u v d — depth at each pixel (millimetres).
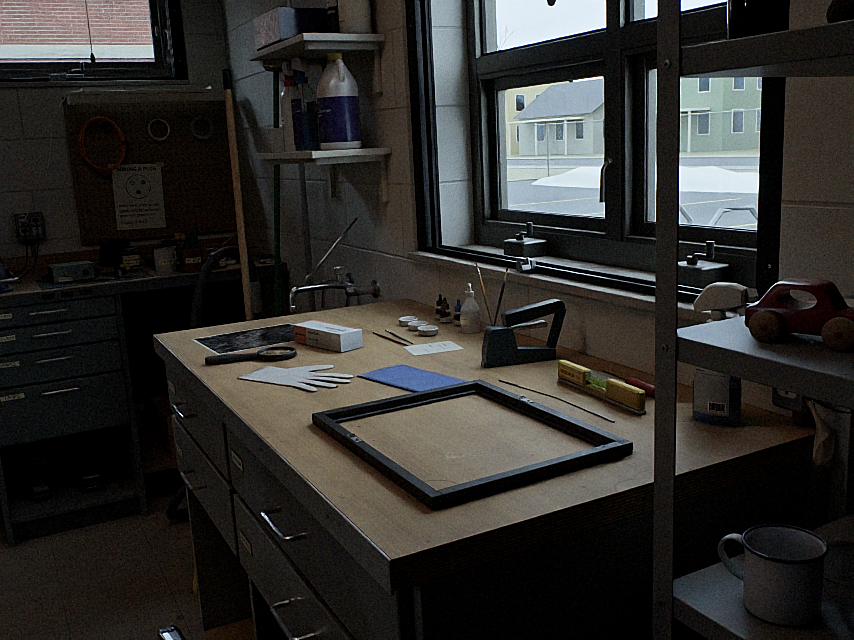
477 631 959
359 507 1021
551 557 993
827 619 913
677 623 1116
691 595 975
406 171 2273
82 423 3006
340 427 1262
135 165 3525
